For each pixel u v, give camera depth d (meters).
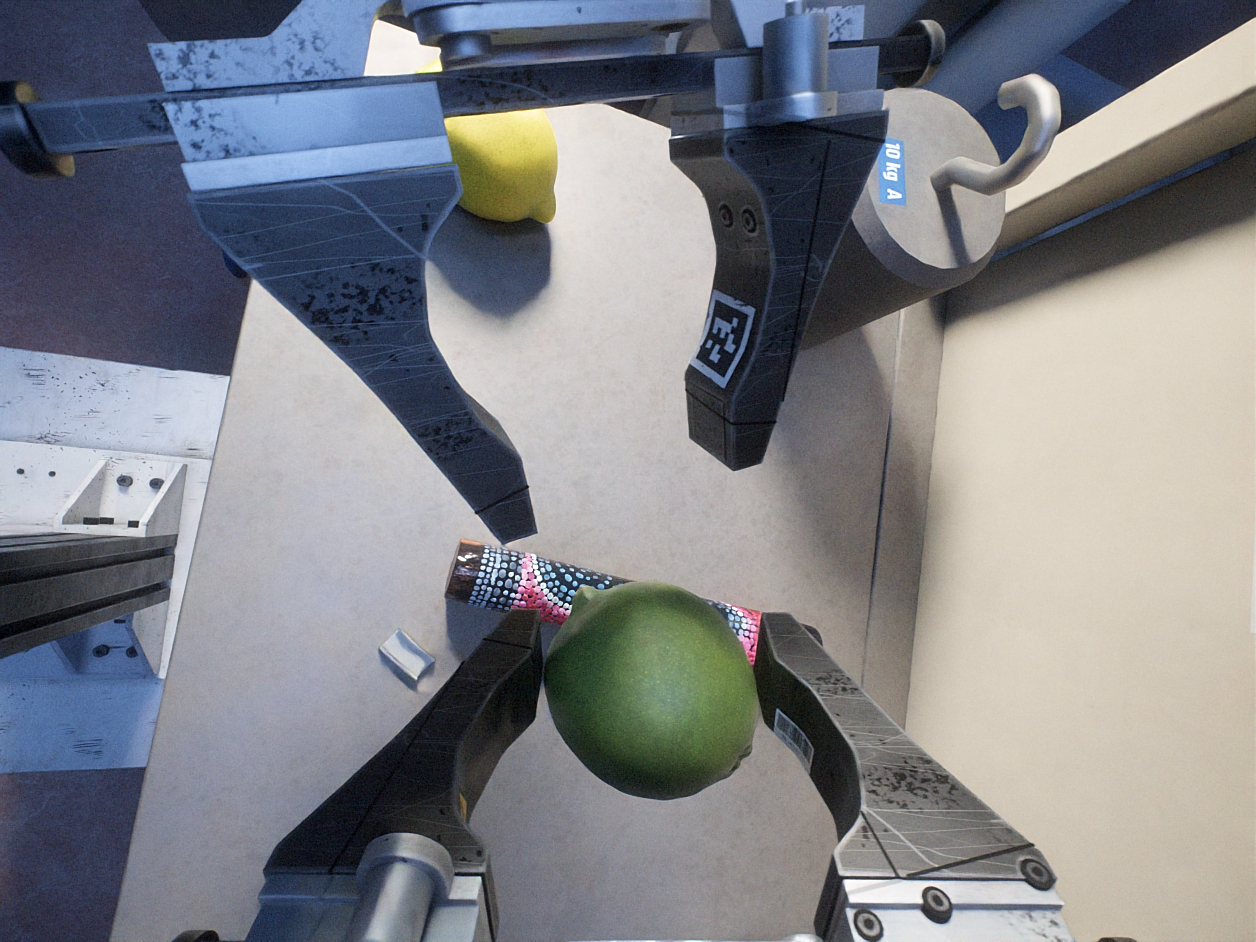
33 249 0.915
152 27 0.978
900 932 0.109
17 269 0.908
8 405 0.525
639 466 0.412
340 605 0.350
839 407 0.466
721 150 0.123
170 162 0.977
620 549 0.405
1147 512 0.337
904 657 0.474
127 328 0.948
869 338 0.478
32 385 0.531
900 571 0.477
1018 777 0.380
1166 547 0.325
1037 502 0.399
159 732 0.320
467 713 0.148
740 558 0.433
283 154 0.096
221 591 0.331
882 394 0.479
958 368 0.481
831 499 0.460
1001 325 0.449
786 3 0.111
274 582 0.340
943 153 0.319
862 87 0.131
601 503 0.402
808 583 0.450
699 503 0.425
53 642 0.480
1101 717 0.341
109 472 0.529
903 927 0.110
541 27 0.093
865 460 0.471
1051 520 0.388
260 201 0.096
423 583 0.365
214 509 0.332
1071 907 0.340
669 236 0.427
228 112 0.093
